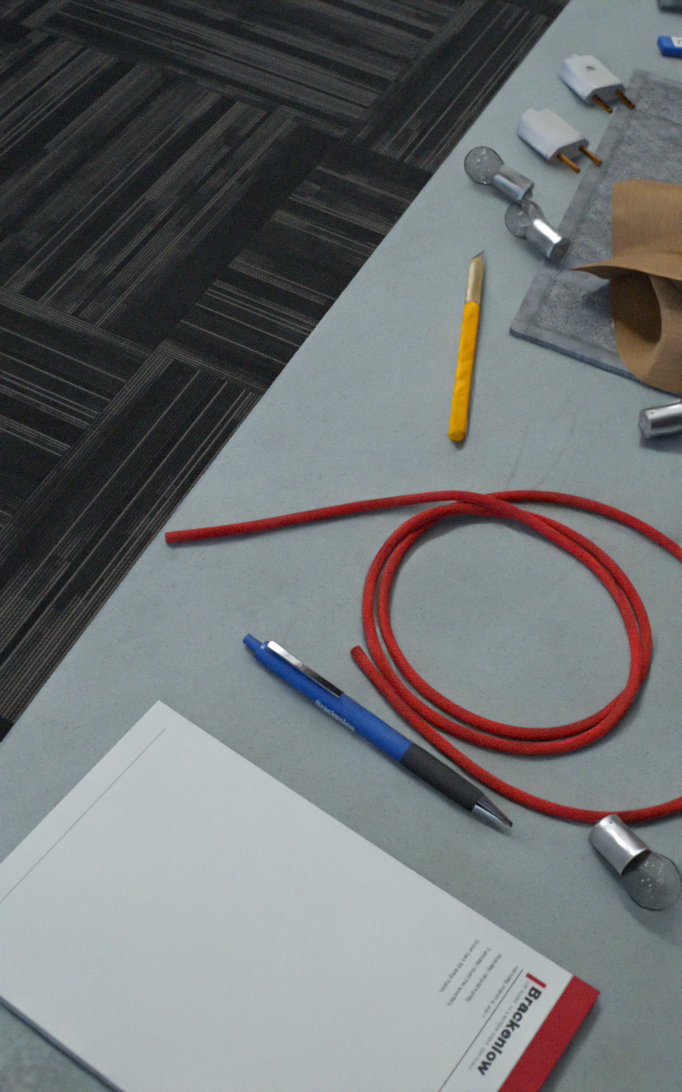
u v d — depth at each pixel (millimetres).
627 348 792
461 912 568
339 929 558
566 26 1015
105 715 616
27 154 2297
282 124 2420
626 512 723
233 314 2107
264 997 537
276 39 2588
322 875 571
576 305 812
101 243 2176
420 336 787
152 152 2333
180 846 573
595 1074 539
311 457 722
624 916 583
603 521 717
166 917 553
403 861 588
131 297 2107
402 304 802
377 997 541
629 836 587
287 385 752
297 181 2323
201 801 586
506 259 837
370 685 641
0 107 2371
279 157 2359
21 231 2175
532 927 576
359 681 642
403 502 704
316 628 657
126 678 629
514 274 830
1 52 2476
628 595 684
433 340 786
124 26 2565
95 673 629
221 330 2083
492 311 807
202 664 638
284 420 736
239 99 2453
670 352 770
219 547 680
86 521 1836
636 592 684
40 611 1741
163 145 2348
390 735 614
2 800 585
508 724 636
